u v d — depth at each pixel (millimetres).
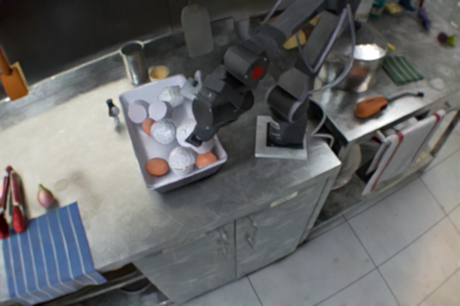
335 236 1595
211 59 1036
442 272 1429
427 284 1403
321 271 1493
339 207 1492
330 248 1559
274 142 820
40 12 769
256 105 914
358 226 1620
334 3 546
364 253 1533
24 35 793
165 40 1036
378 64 868
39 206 738
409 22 1212
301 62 676
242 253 1078
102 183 777
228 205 740
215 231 825
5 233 681
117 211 733
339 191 1541
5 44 776
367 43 854
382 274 1461
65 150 839
